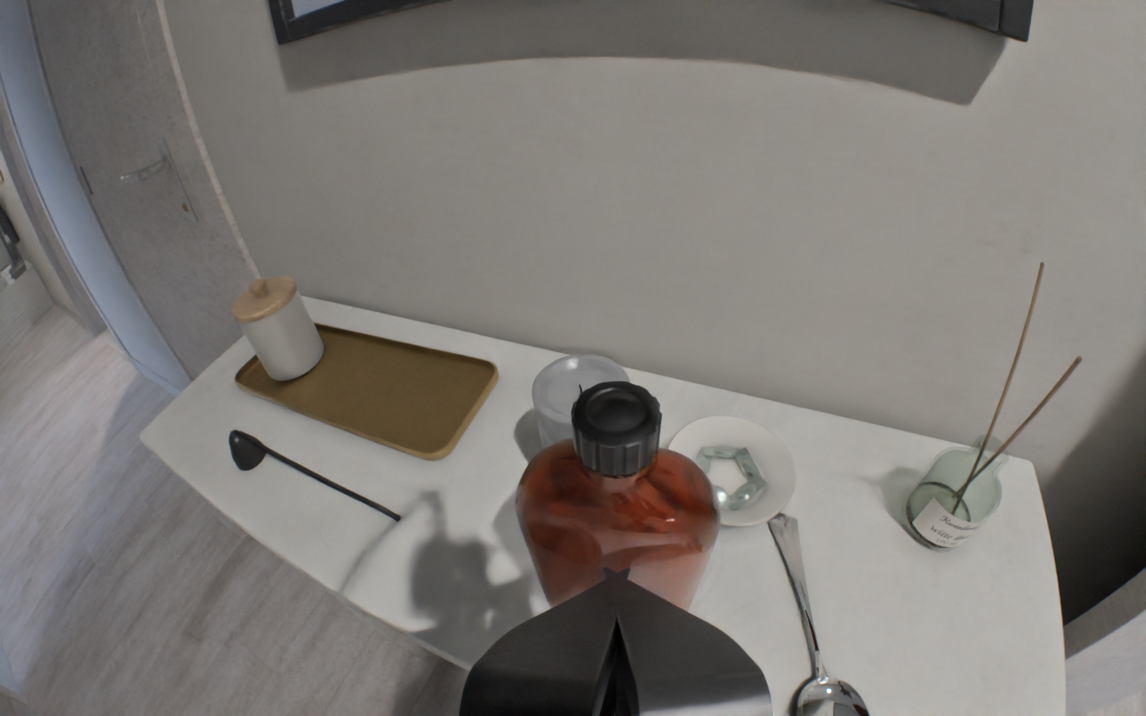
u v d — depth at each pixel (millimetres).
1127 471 304
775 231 346
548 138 367
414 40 342
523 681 60
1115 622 225
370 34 348
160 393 1707
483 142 391
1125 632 221
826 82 259
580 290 463
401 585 323
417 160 428
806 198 319
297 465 372
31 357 2119
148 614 960
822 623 281
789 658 267
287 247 609
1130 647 249
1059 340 283
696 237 378
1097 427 302
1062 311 268
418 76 365
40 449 1443
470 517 367
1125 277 220
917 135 254
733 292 398
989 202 255
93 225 970
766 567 319
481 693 58
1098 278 236
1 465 1344
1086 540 383
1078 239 231
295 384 495
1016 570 275
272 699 847
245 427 451
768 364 433
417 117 395
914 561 303
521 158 389
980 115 223
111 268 1109
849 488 360
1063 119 190
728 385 470
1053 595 249
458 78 355
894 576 297
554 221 421
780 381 440
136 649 869
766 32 254
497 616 305
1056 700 187
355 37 354
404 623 301
